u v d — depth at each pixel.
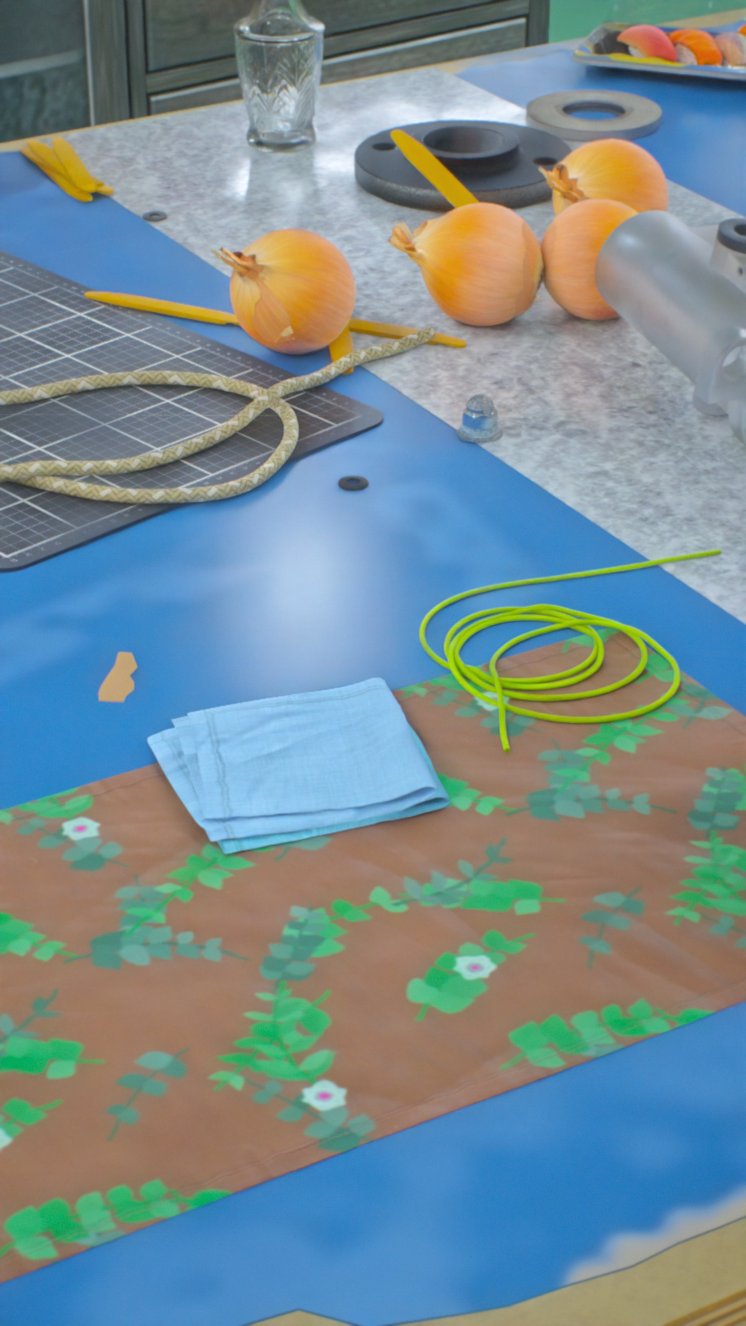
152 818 1.265
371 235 1.936
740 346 1.578
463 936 1.181
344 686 1.373
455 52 3.780
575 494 1.565
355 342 1.764
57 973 1.158
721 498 1.559
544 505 1.554
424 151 1.985
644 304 1.649
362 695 1.343
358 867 1.228
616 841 1.246
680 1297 0.985
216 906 1.202
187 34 3.512
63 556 1.501
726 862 1.230
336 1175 1.044
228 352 1.745
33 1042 1.116
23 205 1.996
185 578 1.477
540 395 1.688
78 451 1.615
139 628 1.428
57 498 1.559
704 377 1.543
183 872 1.225
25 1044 1.115
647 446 1.622
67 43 3.499
